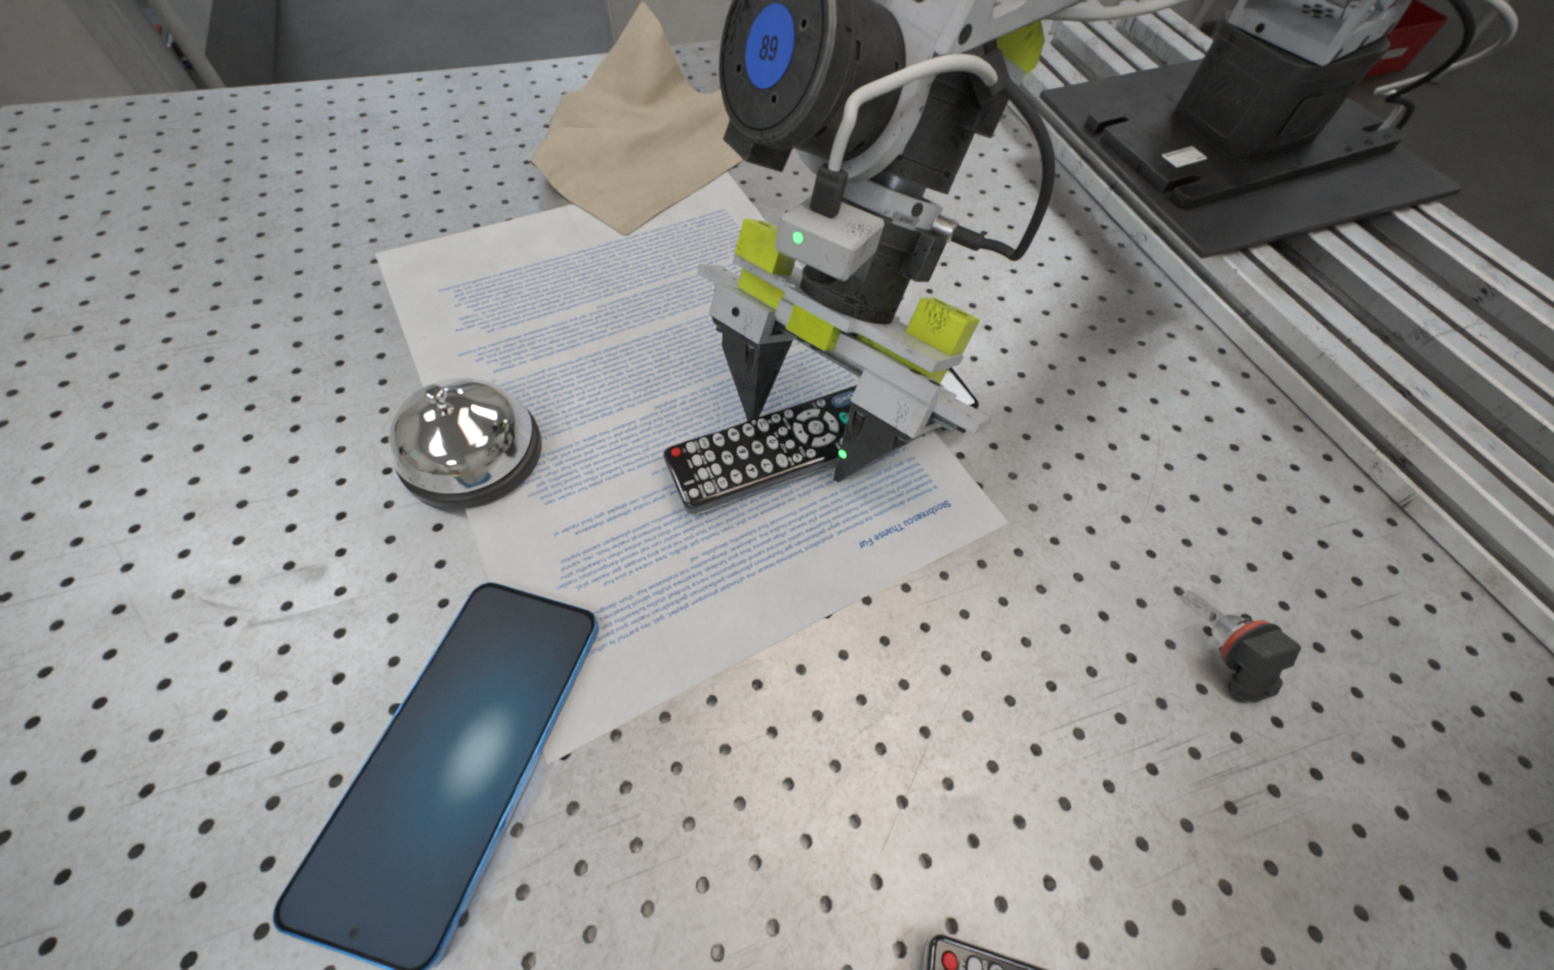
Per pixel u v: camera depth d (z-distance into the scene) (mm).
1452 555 408
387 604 367
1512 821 334
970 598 381
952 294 519
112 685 341
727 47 265
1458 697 364
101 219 520
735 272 523
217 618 360
